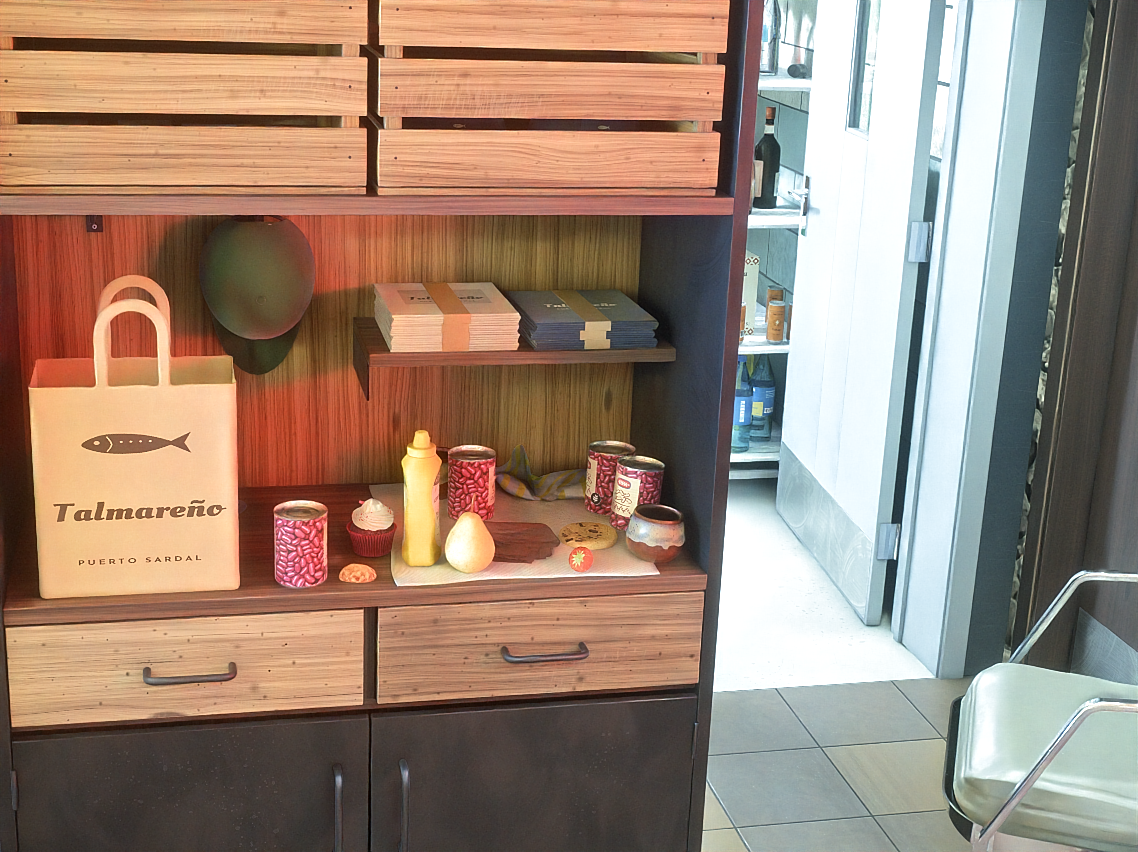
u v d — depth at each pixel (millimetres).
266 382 2662
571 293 2692
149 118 2458
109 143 2079
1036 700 2934
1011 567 4163
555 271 2712
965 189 3978
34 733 2626
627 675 2450
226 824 2380
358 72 2122
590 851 2527
